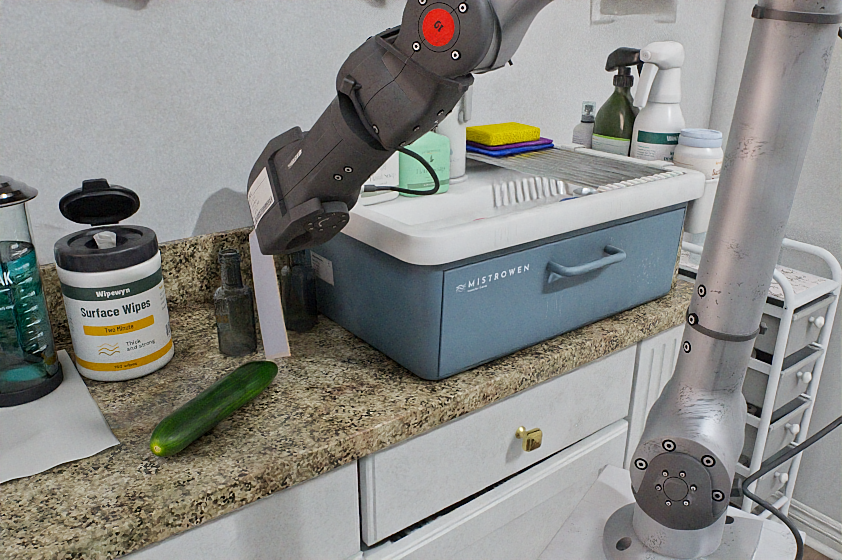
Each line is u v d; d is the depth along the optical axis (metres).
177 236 1.089
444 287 0.786
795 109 0.396
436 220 1.025
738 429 0.480
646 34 1.613
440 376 0.833
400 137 0.516
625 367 1.058
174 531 0.638
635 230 0.972
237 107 1.087
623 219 0.947
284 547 0.753
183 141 1.052
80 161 0.974
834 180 1.644
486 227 0.778
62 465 0.684
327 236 0.674
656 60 1.067
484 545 0.973
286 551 0.757
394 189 0.679
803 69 0.386
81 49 0.934
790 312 1.516
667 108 1.103
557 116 1.515
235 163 1.112
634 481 0.484
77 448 0.709
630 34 1.580
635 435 1.131
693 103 1.801
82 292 0.793
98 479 0.664
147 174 1.035
